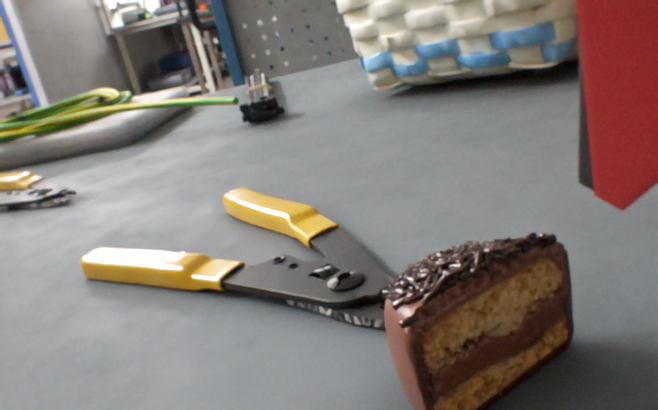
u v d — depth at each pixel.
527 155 0.300
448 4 0.412
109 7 5.921
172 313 0.234
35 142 0.565
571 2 0.394
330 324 0.201
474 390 0.146
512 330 0.151
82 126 0.569
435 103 0.435
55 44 4.894
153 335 0.221
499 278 0.145
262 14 1.757
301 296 0.209
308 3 1.742
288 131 0.461
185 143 0.505
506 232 0.231
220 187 0.369
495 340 0.147
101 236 0.337
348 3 0.457
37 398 0.201
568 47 0.399
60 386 0.204
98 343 0.226
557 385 0.151
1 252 0.352
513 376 0.154
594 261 0.199
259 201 0.296
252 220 0.296
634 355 0.155
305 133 0.443
